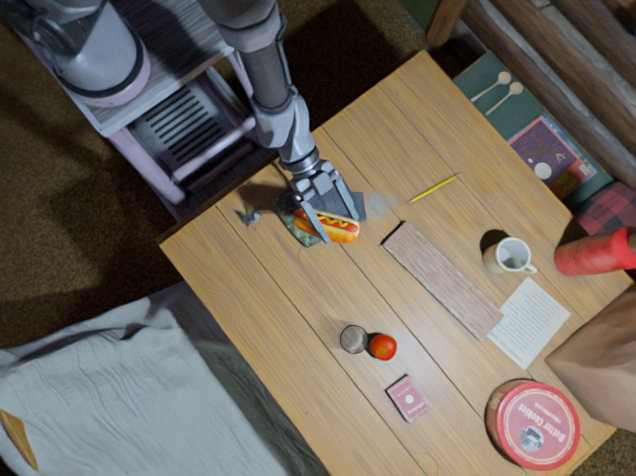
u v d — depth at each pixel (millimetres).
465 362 1086
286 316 1089
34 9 658
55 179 1888
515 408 1004
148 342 1280
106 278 1828
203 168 1699
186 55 919
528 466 985
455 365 1084
